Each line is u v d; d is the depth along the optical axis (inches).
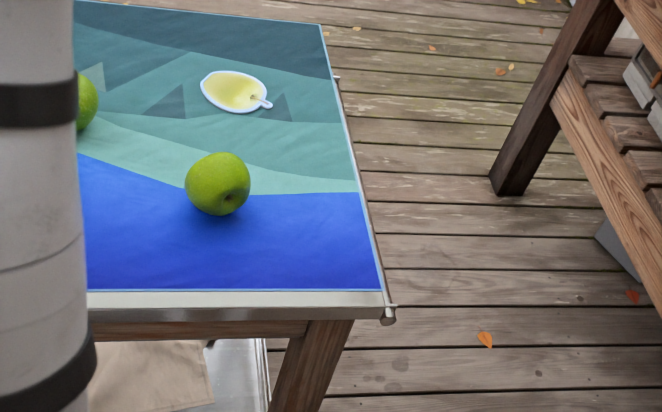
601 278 86.53
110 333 35.25
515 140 87.95
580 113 76.45
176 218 36.28
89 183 36.61
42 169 13.75
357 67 103.98
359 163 90.96
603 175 72.48
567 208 93.96
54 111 13.60
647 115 72.94
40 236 14.03
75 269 15.16
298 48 47.64
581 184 97.16
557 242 89.00
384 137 95.19
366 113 97.68
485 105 104.35
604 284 85.99
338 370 70.99
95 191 36.35
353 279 36.06
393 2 117.27
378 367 72.15
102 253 34.03
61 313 14.99
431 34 113.60
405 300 78.29
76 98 14.16
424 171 92.49
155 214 36.17
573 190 96.02
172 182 37.78
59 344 15.22
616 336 81.18
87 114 37.61
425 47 110.82
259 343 56.79
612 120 70.82
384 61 106.29
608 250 89.26
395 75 104.59
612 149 71.29
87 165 37.35
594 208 94.58
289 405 42.59
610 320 82.53
